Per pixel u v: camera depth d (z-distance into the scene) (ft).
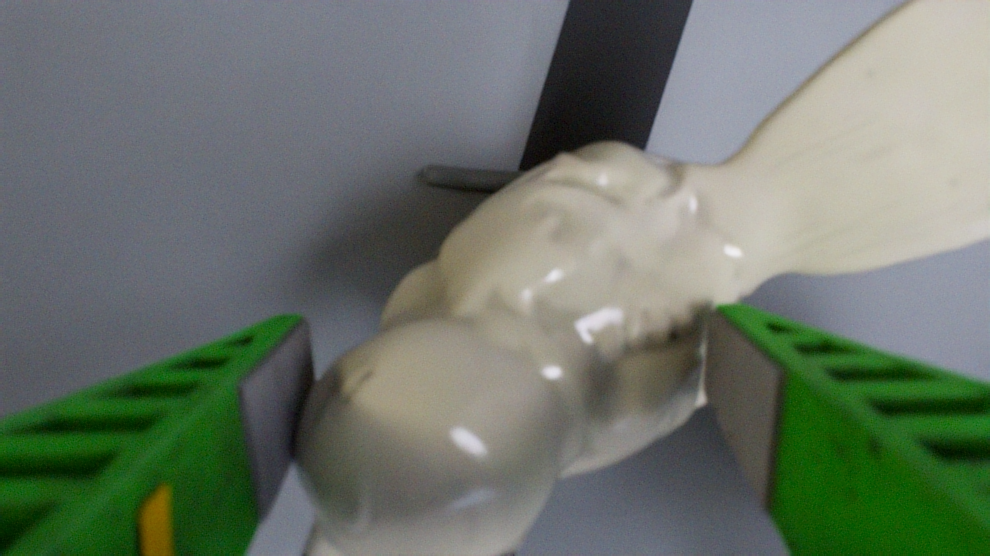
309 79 0.549
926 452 0.186
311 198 0.560
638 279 0.346
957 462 0.181
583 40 0.563
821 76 0.336
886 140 0.337
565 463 0.317
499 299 0.317
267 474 0.287
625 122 0.574
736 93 0.580
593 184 0.360
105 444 0.210
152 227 0.552
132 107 0.539
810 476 0.240
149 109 0.541
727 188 0.370
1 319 0.550
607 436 0.329
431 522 0.269
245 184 0.554
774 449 0.269
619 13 0.563
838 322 0.613
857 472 0.208
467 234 0.353
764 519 0.630
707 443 0.616
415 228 0.570
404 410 0.271
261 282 0.564
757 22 0.574
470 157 0.567
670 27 0.568
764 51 0.578
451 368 0.281
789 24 0.577
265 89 0.547
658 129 0.578
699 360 0.356
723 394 0.326
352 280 0.571
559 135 0.570
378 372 0.284
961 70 0.317
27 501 0.179
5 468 0.209
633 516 0.618
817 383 0.237
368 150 0.559
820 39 0.581
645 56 0.569
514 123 0.567
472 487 0.270
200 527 0.231
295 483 0.587
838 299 0.610
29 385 0.558
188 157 0.548
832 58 0.335
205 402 0.240
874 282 0.611
